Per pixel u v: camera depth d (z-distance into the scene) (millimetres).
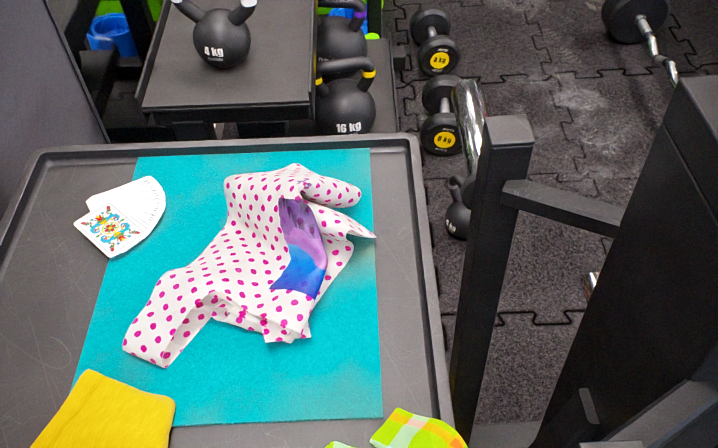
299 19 1300
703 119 567
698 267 590
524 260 1819
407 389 641
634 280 723
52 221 808
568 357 966
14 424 638
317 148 864
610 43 2450
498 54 2442
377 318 690
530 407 1541
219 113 1181
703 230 577
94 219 790
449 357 1634
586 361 892
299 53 1226
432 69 2338
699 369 605
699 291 591
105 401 618
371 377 646
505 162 777
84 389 627
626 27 2378
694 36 2450
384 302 708
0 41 900
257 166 850
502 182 802
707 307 580
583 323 892
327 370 654
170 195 823
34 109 982
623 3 2310
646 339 704
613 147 2093
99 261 764
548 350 1635
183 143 864
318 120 1656
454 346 1154
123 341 687
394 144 861
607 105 2225
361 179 826
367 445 607
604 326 818
